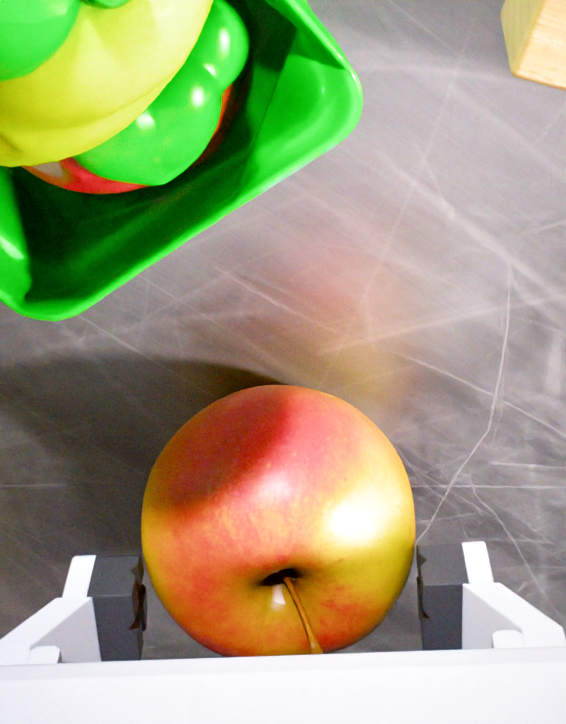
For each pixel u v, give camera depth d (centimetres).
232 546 26.8
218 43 20.4
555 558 34.2
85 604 27.2
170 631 36.6
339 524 26.9
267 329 29.9
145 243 22.9
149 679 23.6
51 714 22.9
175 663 24.0
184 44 14.9
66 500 33.6
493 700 22.7
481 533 33.7
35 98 14.4
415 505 33.2
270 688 23.2
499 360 30.2
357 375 30.6
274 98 21.0
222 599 27.6
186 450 28.0
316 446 27.2
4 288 23.4
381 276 28.8
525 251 28.3
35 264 23.9
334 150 26.9
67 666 24.1
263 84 21.7
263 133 21.2
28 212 24.2
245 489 26.8
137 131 20.4
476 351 30.1
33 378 31.1
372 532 27.3
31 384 31.2
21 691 23.4
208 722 22.6
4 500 33.6
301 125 20.8
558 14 21.8
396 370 30.5
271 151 21.2
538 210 27.6
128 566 28.3
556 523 33.4
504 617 26.1
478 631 27.1
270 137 21.2
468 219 27.8
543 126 26.4
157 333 30.1
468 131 26.5
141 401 31.4
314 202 27.7
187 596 27.7
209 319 29.8
